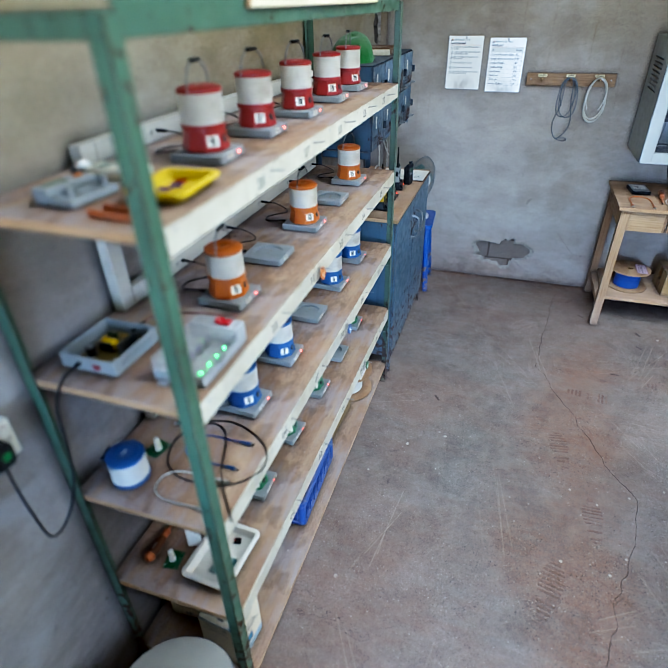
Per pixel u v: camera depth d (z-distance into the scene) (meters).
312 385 1.629
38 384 1.063
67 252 1.129
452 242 3.913
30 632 1.200
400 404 2.726
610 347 3.134
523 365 2.996
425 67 3.354
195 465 1.032
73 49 1.063
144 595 1.637
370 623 1.773
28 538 1.151
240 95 1.273
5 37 0.669
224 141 1.106
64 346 1.163
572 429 2.546
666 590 1.853
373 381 2.731
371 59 2.283
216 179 1.005
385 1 1.764
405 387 2.845
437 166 3.655
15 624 1.153
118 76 0.653
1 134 0.943
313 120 1.482
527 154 3.434
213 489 1.087
